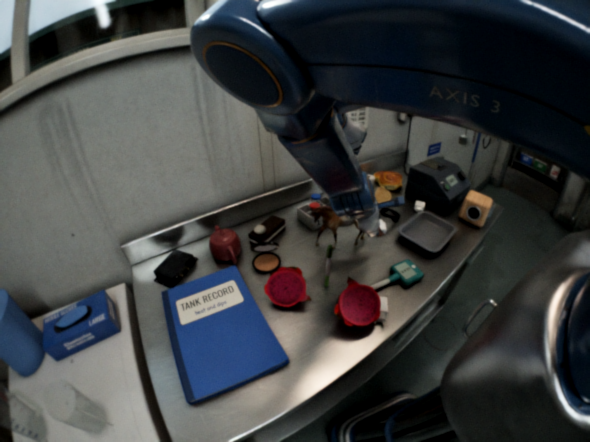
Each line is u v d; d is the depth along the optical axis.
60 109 0.397
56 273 0.550
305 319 0.513
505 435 0.120
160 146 0.599
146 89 0.506
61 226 0.517
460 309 1.397
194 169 0.687
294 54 0.111
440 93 0.082
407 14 0.057
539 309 0.141
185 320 0.493
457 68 0.065
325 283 0.580
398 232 0.709
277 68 0.118
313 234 0.766
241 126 0.704
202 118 0.627
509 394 0.137
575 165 0.051
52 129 0.405
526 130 0.064
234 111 0.668
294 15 0.084
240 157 0.753
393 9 0.059
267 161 0.815
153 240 0.676
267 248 0.664
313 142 0.243
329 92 0.127
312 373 0.408
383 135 1.087
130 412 0.352
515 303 0.178
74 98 0.408
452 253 0.648
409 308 0.511
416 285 0.565
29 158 0.390
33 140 0.380
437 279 0.573
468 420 0.189
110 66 0.425
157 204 0.670
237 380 0.383
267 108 0.174
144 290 0.587
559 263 0.166
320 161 0.280
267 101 0.157
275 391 0.381
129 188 0.600
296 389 0.383
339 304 0.462
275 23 0.094
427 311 0.602
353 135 0.440
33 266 0.491
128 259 0.653
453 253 0.647
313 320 0.510
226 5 0.100
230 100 0.645
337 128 0.258
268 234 0.715
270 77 0.128
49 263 0.525
